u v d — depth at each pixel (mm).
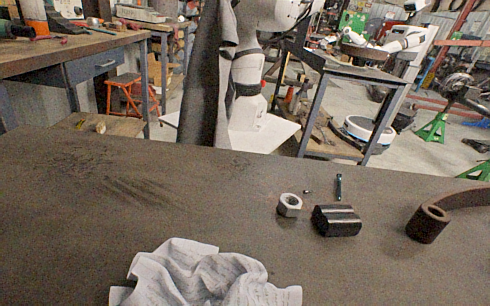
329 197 371
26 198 279
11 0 1194
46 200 281
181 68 4003
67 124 1615
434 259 296
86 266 222
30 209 267
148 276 194
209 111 477
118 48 1157
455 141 3323
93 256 231
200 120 478
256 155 448
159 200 309
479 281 278
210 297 209
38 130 407
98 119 1745
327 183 404
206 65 439
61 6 1295
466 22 8840
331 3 9480
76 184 311
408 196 408
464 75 2894
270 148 646
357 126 2451
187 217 292
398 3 10567
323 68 1542
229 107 517
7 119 629
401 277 266
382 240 310
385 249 297
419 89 6799
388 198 394
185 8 3783
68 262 223
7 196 278
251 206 327
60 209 273
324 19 7022
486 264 303
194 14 4497
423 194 421
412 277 268
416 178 468
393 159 2506
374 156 2497
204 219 294
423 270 279
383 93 4397
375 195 395
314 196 368
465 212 394
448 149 3012
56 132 410
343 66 1818
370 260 279
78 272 216
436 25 2041
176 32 2263
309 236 296
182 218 290
